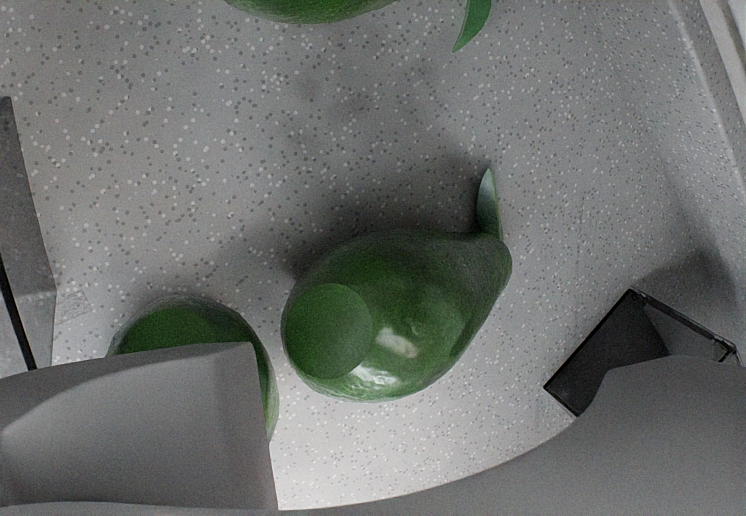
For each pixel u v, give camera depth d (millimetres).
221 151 247
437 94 276
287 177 262
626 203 346
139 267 250
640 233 359
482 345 337
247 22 233
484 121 290
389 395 235
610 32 289
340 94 258
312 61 249
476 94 283
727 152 283
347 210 278
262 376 223
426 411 338
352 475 334
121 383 81
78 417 72
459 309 239
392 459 341
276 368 292
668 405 58
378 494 347
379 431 330
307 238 275
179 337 210
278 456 310
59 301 240
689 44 248
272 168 258
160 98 231
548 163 313
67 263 237
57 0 203
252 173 255
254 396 121
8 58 203
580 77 303
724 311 421
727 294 397
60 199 228
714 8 242
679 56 259
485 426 361
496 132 294
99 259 242
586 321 365
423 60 267
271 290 277
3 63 202
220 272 265
